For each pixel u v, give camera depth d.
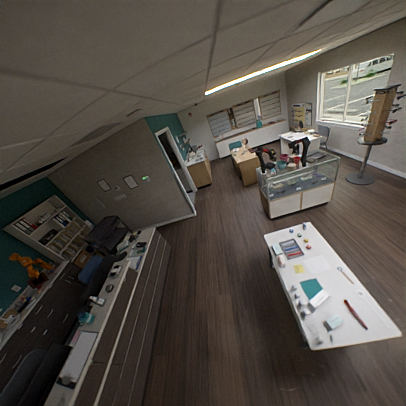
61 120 0.675
